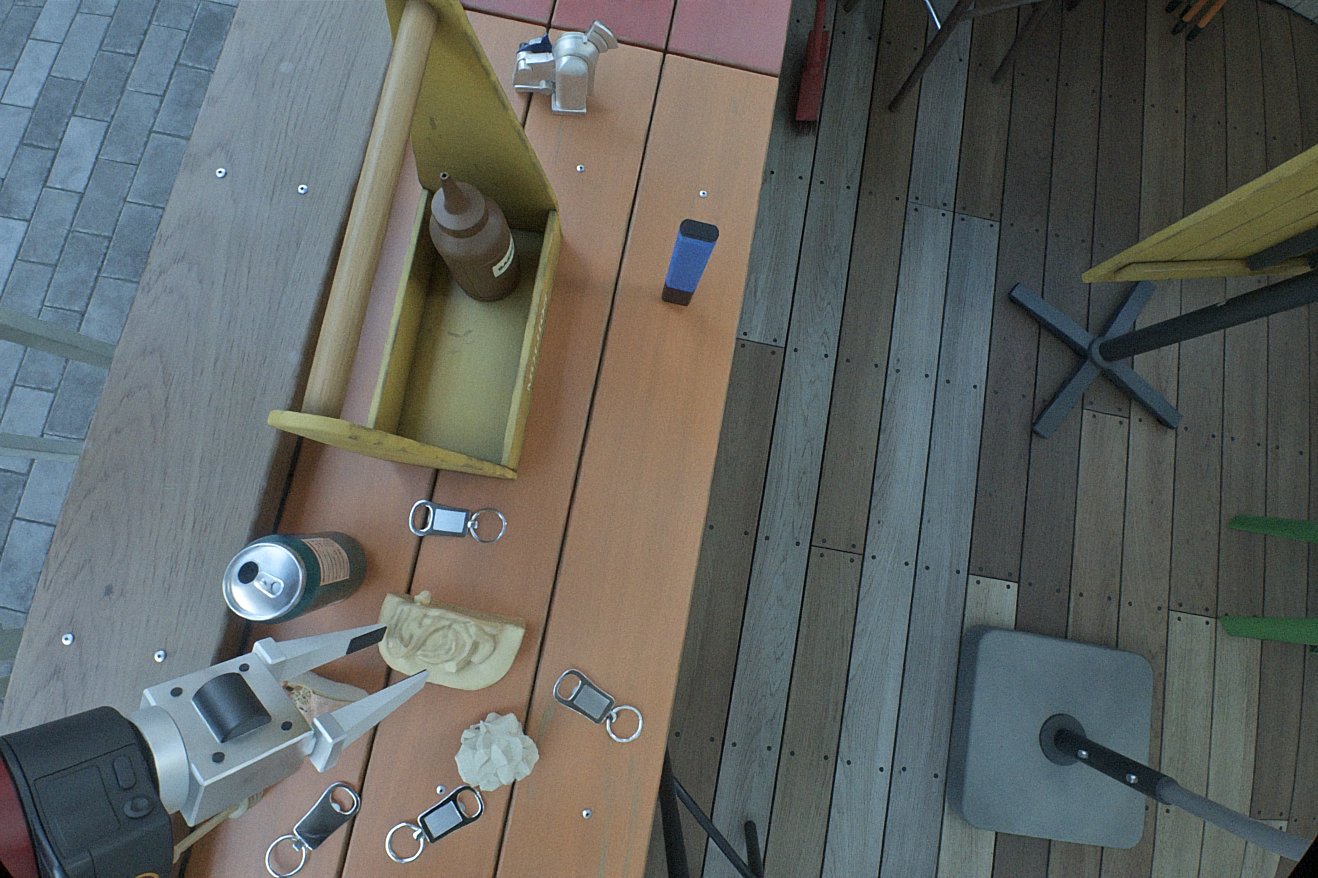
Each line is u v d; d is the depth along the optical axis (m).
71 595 0.492
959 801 1.423
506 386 0.590
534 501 0.583
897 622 1.537
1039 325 1.704
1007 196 1.752
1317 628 1.388
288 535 0.461
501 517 0.576
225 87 0.570
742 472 1.565
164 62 1.616
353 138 0.572
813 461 1.584
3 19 1.603
